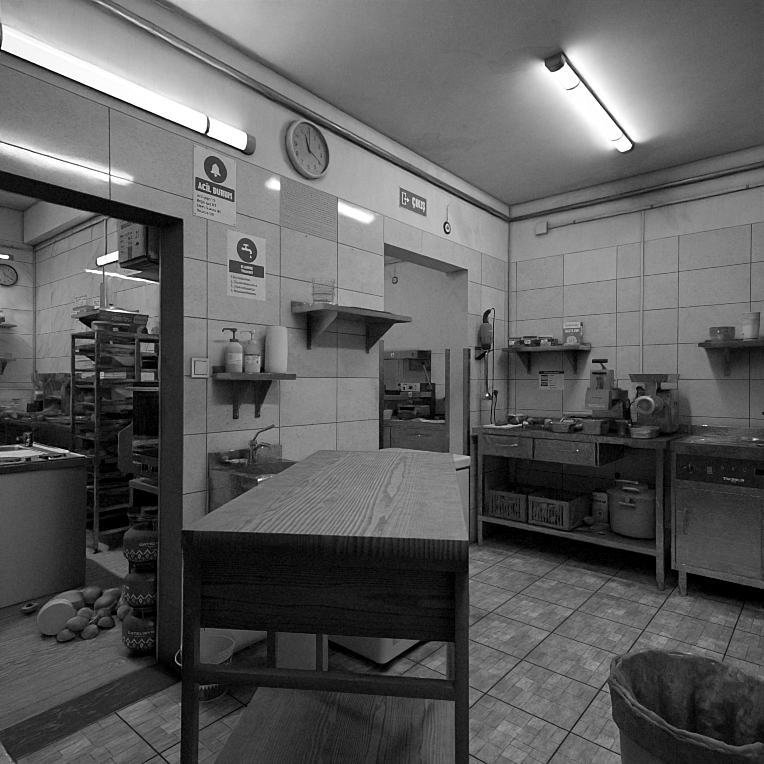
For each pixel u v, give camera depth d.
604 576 3.354
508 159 3.529
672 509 3.078
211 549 0.905
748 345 3.168
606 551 3.845
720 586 3.222
